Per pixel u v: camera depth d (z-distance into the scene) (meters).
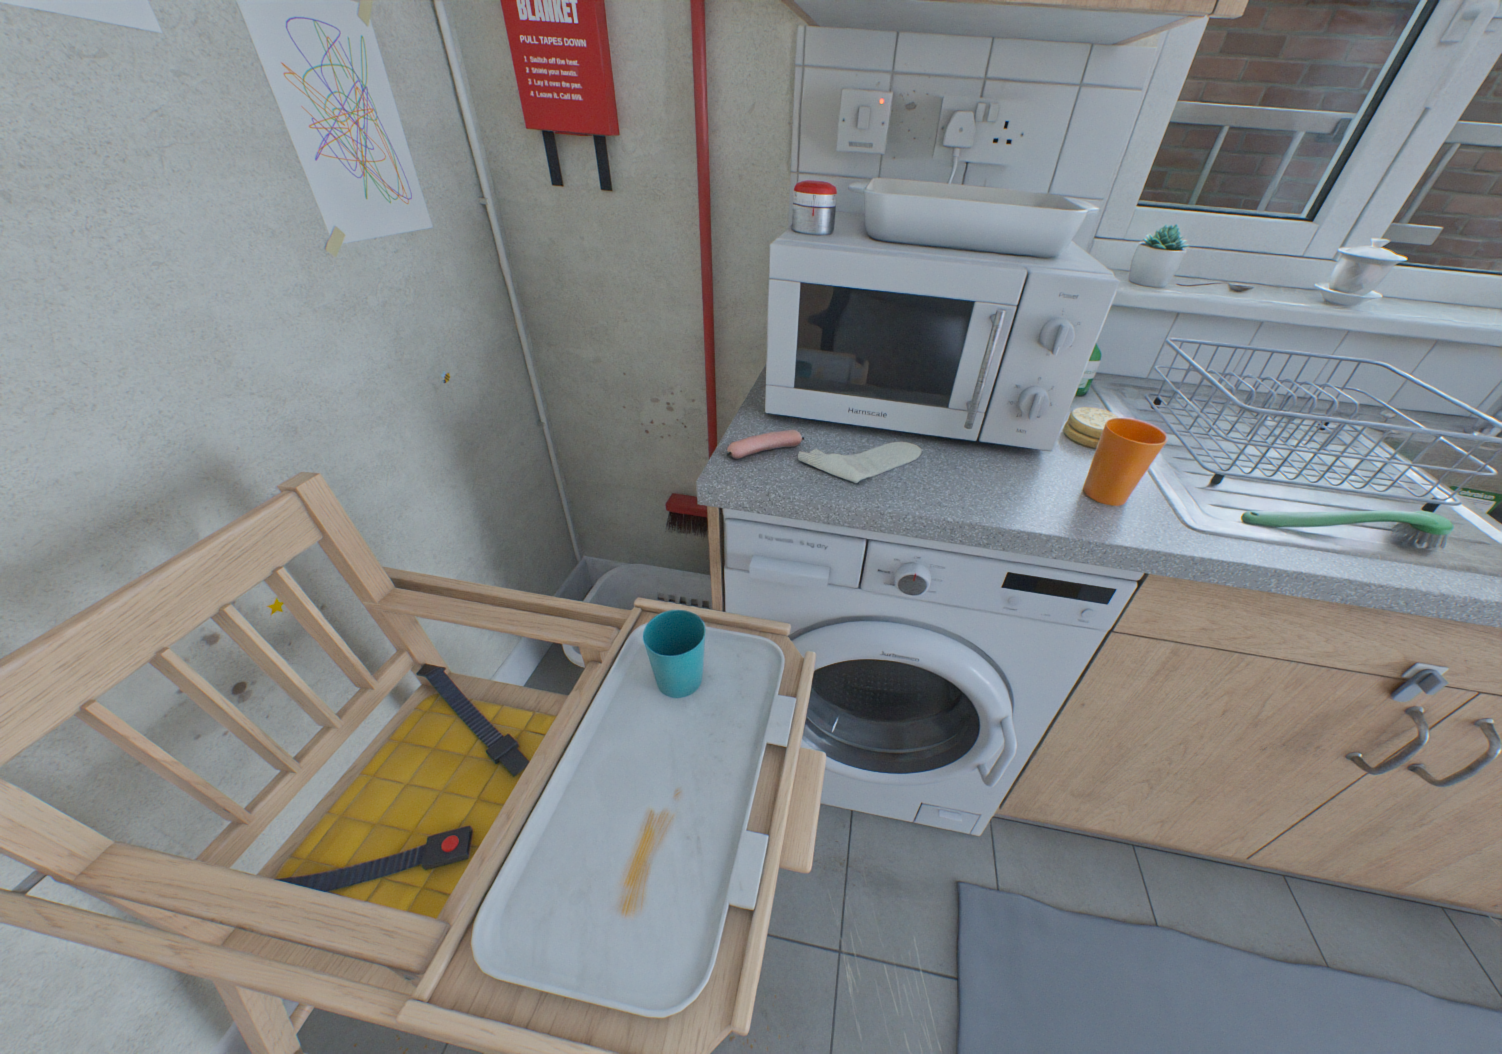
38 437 0.555
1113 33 0.744
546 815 0.511
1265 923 1.148
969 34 0.849
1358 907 1.184
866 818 1.269
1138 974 1.060
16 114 0.511
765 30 0.902
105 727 0.489
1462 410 1.059
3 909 0.446
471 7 0.951
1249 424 0.922
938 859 1.208
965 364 0.759
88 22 0.546
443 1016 0.391
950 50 0.874
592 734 0.580
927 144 0.952
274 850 0.872
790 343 0.784
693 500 1.492
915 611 0.844
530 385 1.343
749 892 0.461
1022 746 1.004
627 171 1.063
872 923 1.105
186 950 0.433
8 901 0.451
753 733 0.593
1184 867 1.227
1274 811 0.992
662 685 0.609
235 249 0.697
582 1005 0.411
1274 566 0.650
